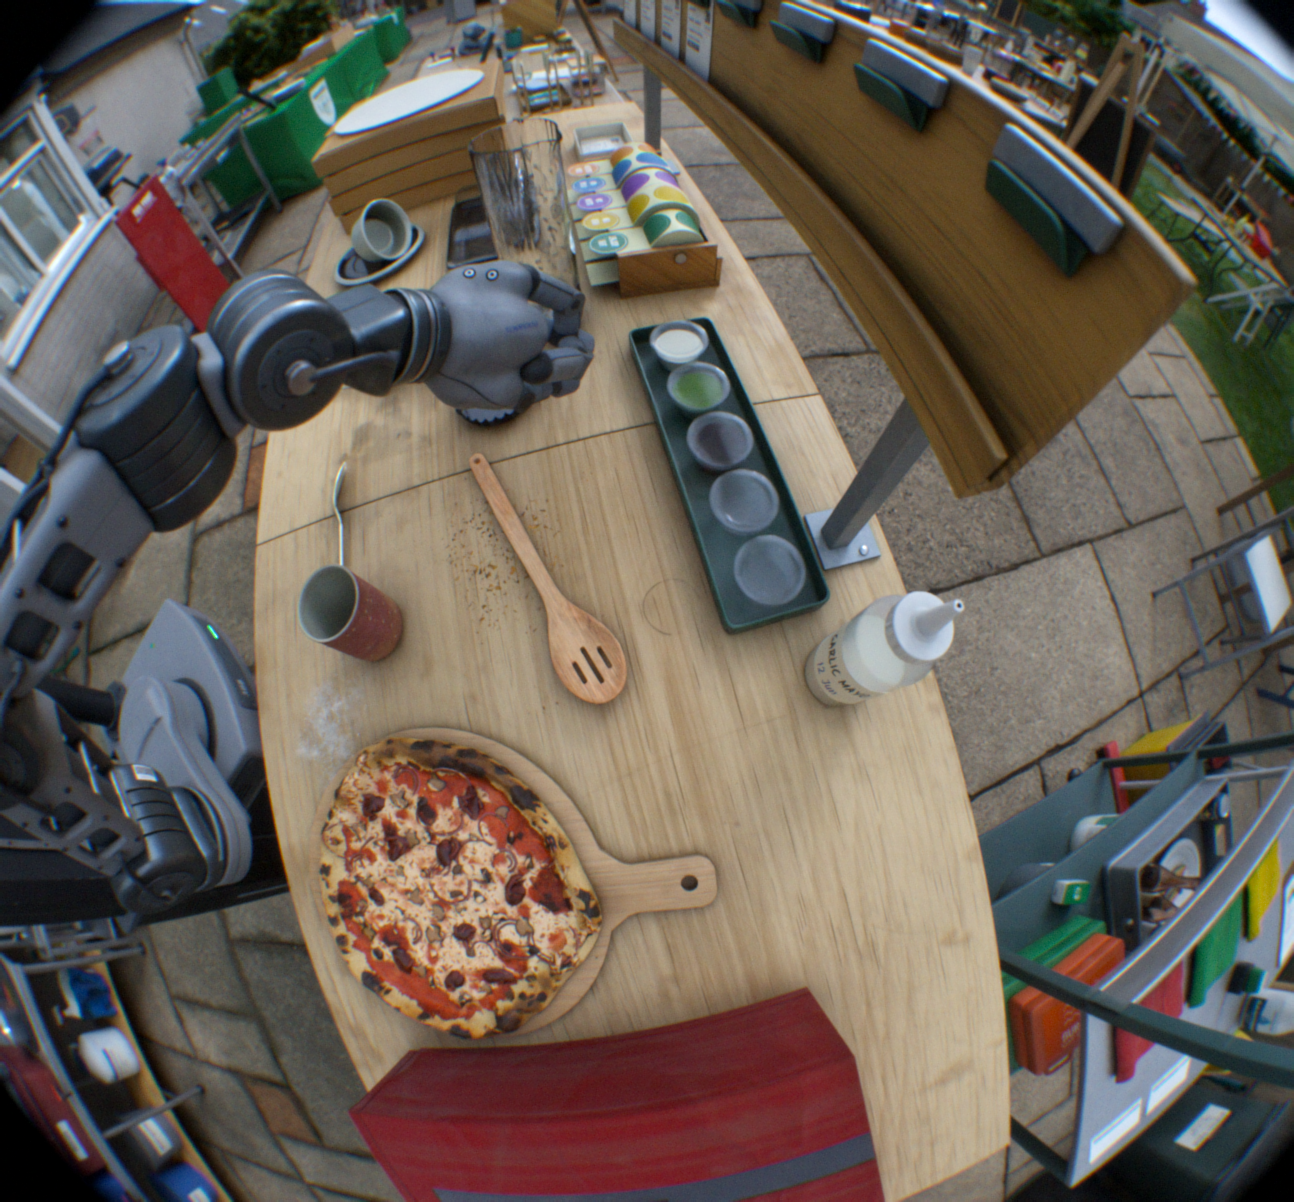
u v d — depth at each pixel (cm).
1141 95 365.1
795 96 23.7
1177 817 67.5
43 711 14.7
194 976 95.4
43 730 14.0
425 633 47.4
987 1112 31.2
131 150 157.6
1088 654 137.7
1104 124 89.4
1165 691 133.6
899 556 145.9
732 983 38.4
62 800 14.1
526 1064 31.8
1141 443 166.6
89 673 126.0
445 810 41.0
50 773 13.1
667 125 227.2
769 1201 20.1
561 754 44.5
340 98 223.3
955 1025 35.9
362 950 36.1
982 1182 76.3
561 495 51.7
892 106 15.8
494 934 37.8
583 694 44.2
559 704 45.8
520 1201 19.4
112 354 10.9
